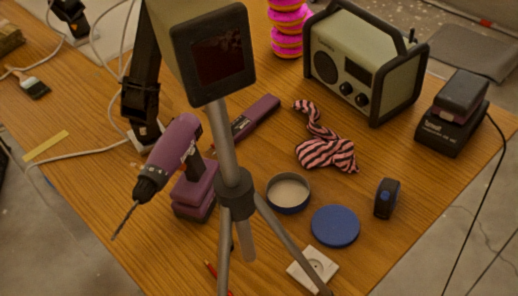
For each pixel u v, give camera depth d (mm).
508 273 1621
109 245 962
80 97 1281
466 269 1647
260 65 1298
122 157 1119
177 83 1281
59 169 1114
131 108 1098
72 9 1422
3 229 1956
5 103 1295
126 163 1106
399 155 1042
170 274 905
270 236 938
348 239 903
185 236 958
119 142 1120
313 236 929
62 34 1492
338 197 984
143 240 961
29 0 1659
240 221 638
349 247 906
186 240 951
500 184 1864
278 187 1013
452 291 1601
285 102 1191
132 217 1002
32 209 2011
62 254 1849
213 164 970
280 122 1145
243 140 1118
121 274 1766
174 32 364
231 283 880
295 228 944
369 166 1030
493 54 2343
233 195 572
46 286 1763
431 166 1014
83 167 1110
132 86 1037
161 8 391
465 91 983
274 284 871
